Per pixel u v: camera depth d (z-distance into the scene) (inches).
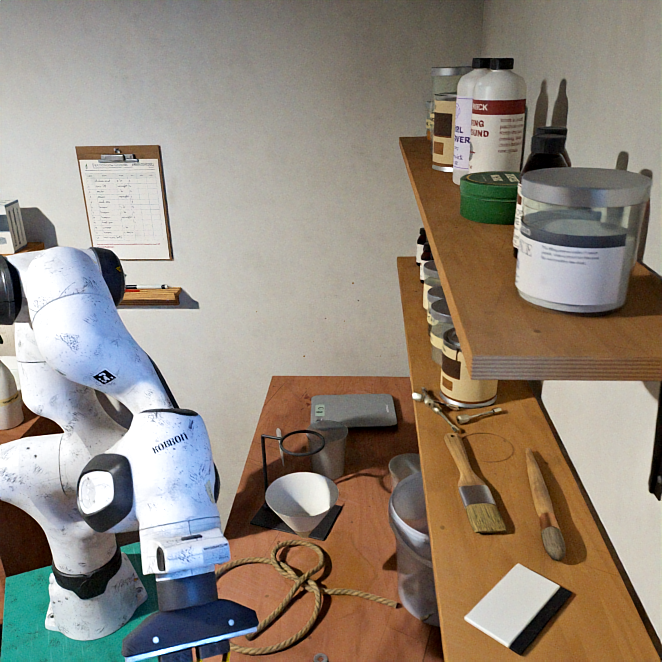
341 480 57.39
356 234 71.55
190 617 27.02
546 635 23.96
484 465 33.90
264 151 68.72
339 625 42.79
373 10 62.96
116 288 40.25
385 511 53.36
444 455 34.83
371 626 42.65
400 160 68.22
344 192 69.86
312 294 74.56
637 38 26.17
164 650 26.63
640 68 25.87
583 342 18.19
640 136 25.85
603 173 20.21
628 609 24.98
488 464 33.98
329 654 40.73
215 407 81.09
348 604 44.41
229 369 78.92
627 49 27.19
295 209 70.90
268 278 74.14
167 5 63.90
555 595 25.49
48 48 66.10
